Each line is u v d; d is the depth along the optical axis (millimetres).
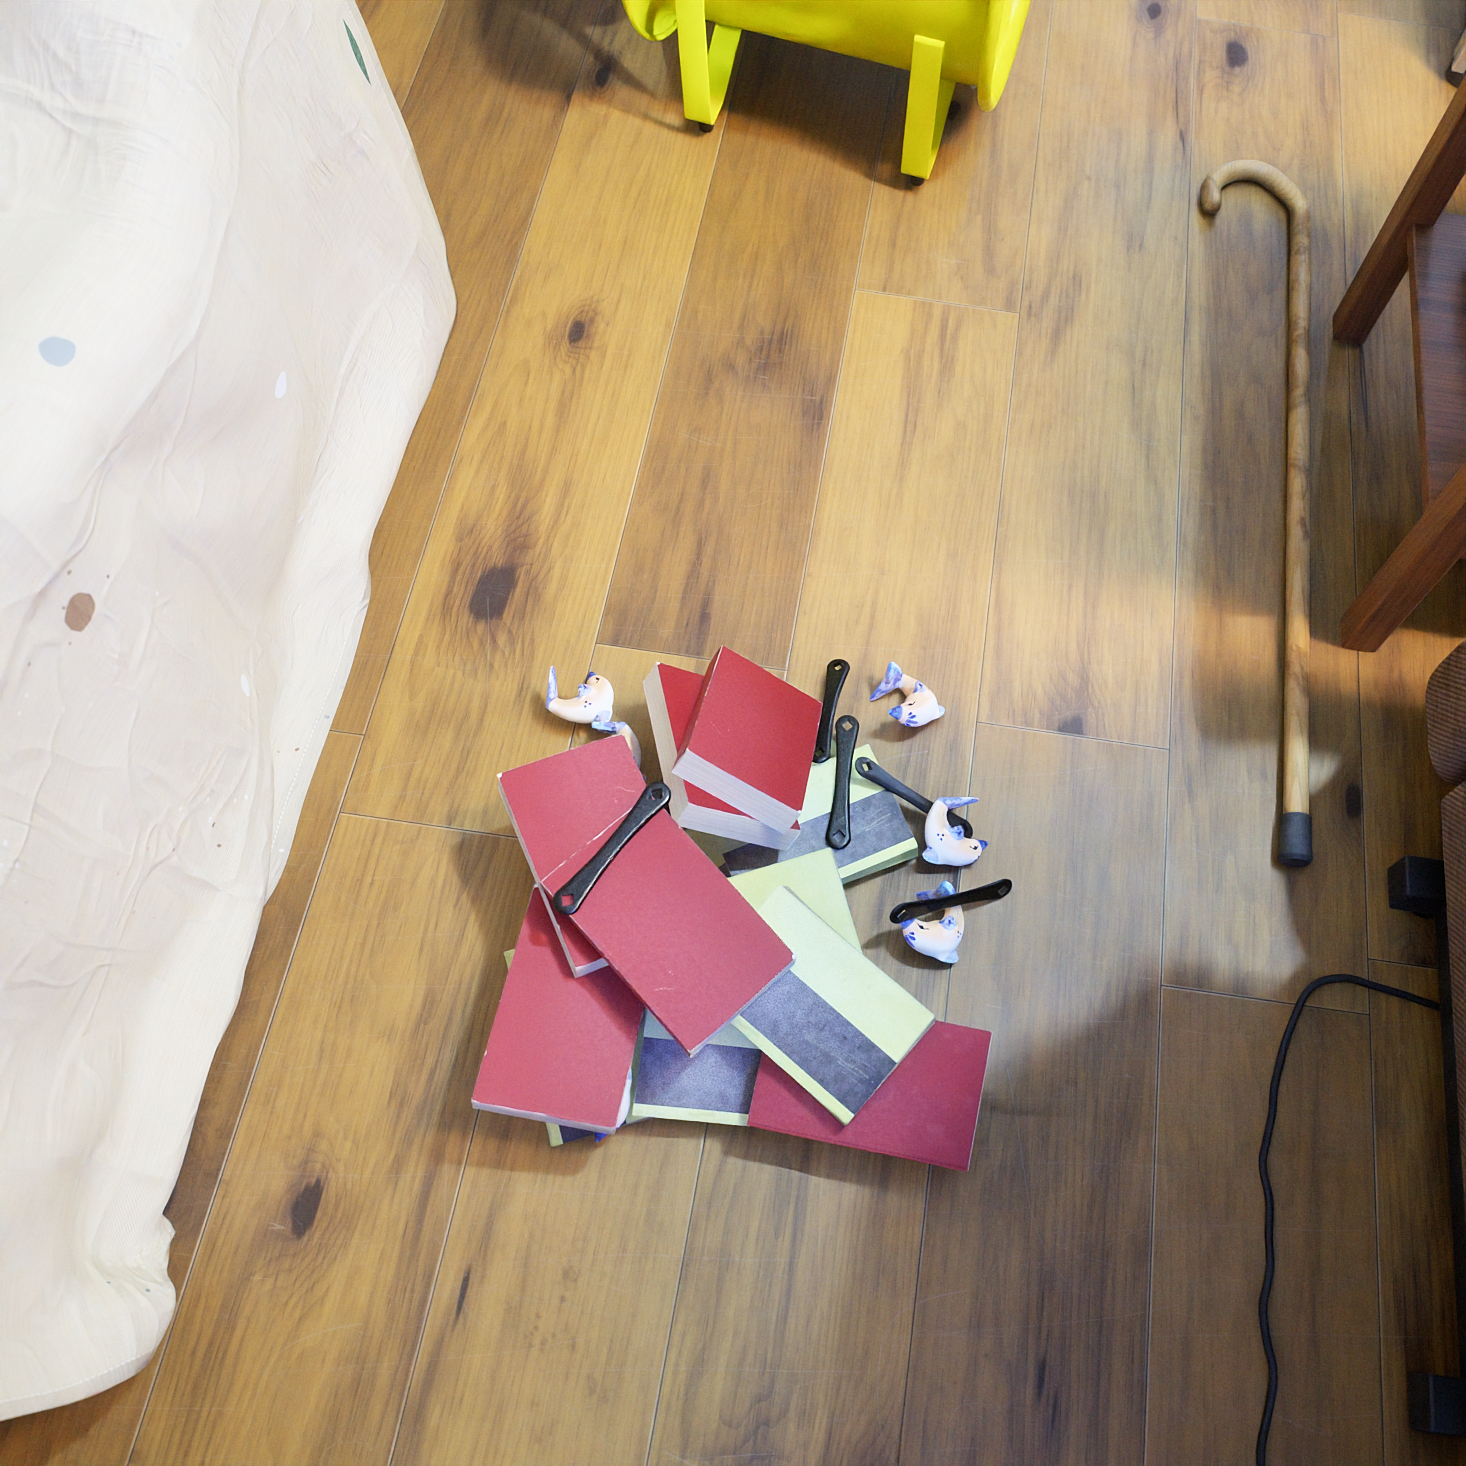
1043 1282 1032
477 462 1317
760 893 1092
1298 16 1682
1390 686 1278
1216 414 1404
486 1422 967
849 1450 975
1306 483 1344
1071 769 1219
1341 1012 1139
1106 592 1302
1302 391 1393
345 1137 1043
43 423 788
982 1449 981
